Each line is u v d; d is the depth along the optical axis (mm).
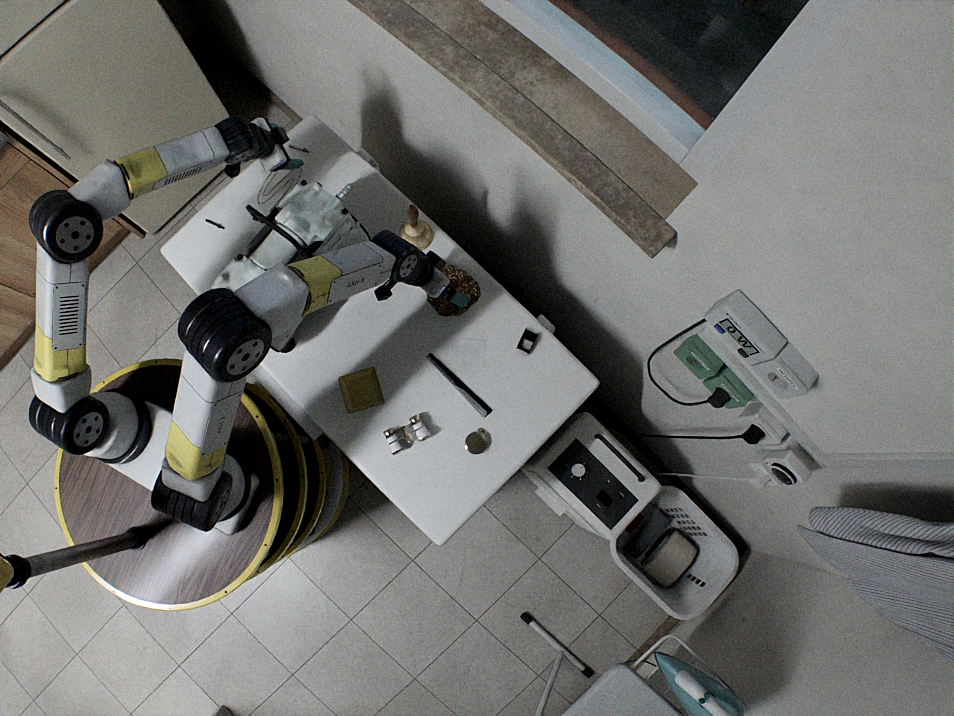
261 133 1046
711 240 846
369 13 939
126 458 1099
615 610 2054
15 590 1937
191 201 2174
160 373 1198
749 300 879
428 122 1304
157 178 870
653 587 1968
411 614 2019
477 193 1437
